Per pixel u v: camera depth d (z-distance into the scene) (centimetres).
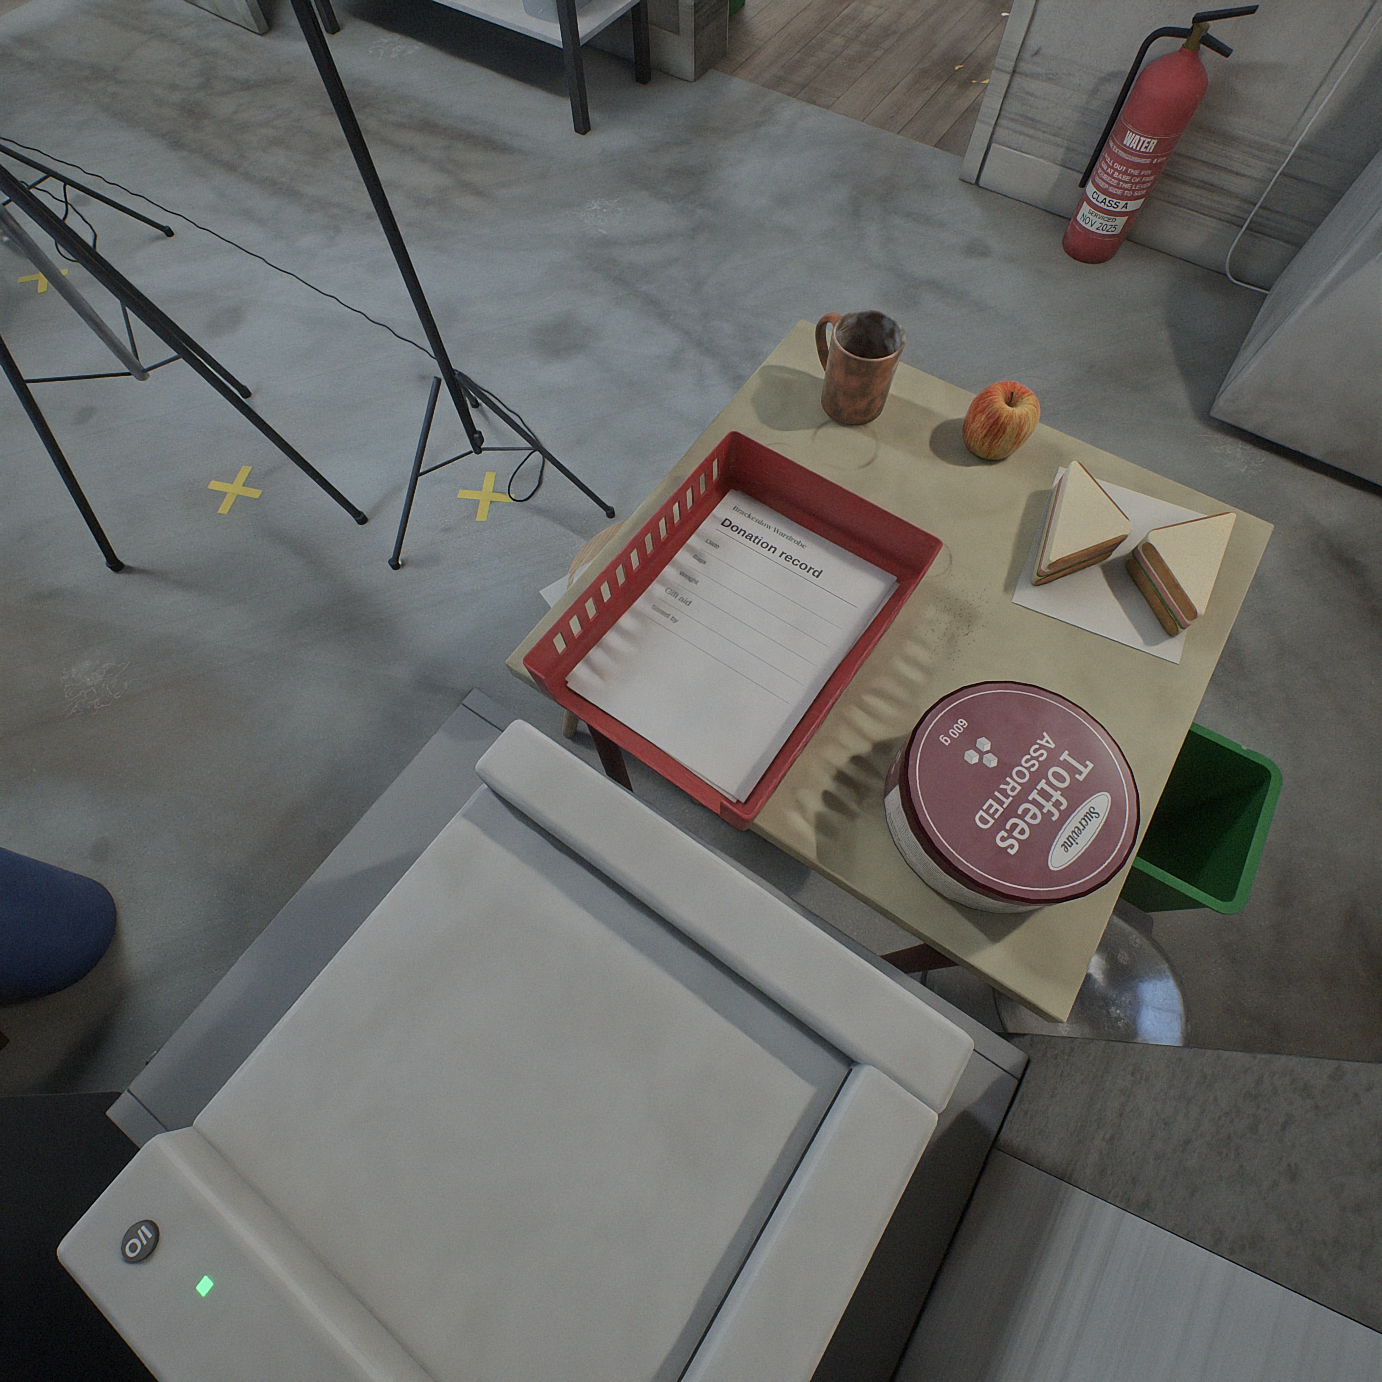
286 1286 36.6
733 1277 38.8
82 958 126.6
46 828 141.2
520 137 233.2
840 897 133.5
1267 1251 30.3
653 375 188.8
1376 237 132.9
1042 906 57.0
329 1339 35.7
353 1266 39.2
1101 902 61.3
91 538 170.0
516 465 177.1
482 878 47.7
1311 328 149.2
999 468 80.7
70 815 142.3
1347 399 155.4
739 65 248.5
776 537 76.5
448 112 239.6
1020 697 60.7
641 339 194.4
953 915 61.1
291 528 170.2
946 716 60.1
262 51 256.9
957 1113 57.7
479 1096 42.5
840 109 236.8
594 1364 37.4
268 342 196.1
